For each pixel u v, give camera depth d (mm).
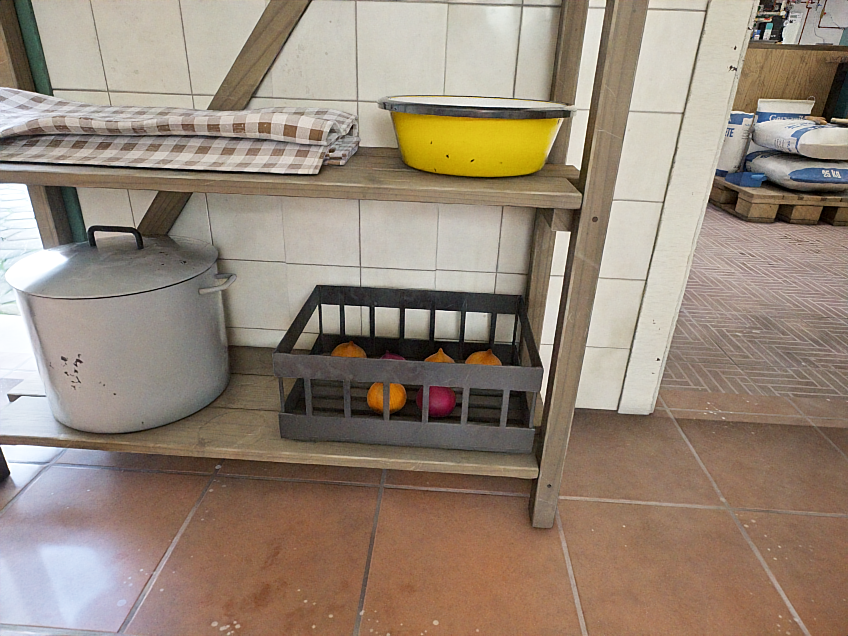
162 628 697
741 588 779
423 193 653
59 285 771
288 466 984
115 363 809
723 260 2175
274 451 837
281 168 692
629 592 767
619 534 863
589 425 1128
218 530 845
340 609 729
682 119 920
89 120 702
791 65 3178
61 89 964
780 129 2810
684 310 1698
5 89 837
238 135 726
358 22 885
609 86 590
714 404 1215
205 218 1049
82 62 942
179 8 899
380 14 878
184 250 907
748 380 1317
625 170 966
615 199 991
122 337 797
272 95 941
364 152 890
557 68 853
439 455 841
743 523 893
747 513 914
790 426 1147
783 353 1453
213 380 939
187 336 863
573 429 1113
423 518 881
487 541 842
